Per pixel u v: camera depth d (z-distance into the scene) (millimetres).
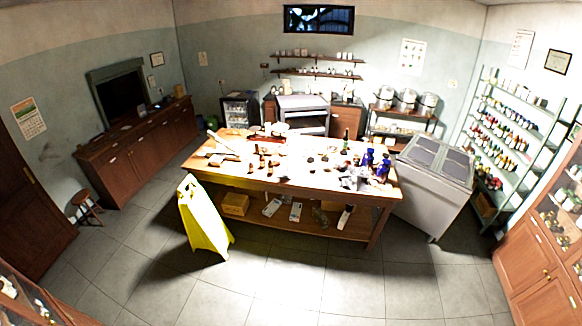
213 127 4220
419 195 1848
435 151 1956
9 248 955
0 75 851
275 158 1773
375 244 2026
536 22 1178
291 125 2943
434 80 2947
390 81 3182
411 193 1912
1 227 906
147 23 2684
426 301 1431
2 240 893
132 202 2487
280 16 2973
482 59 2354
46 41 1256
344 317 1422
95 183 2135
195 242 1829
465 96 2911
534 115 1438
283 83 3642
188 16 3198
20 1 756
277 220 2153
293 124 2971
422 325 1258
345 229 2035
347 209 2047
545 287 814
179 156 3491
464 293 1403
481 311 1208
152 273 1677
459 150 2007
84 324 748
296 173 1719
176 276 1691
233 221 2322
